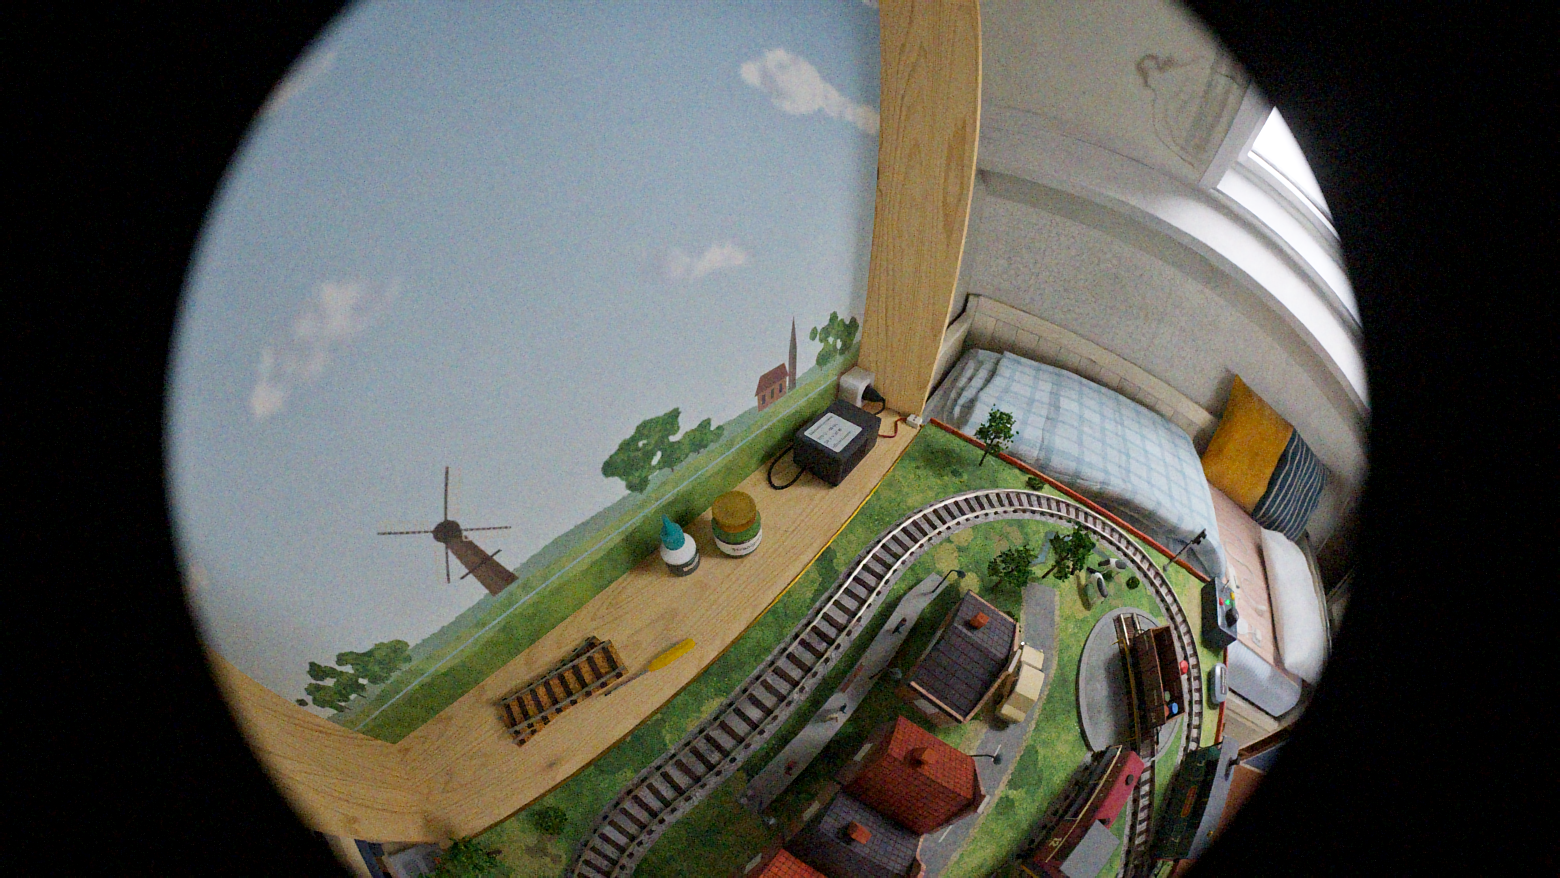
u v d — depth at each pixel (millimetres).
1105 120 316
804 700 291
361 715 119
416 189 100
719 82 198
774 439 538
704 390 375
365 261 94
